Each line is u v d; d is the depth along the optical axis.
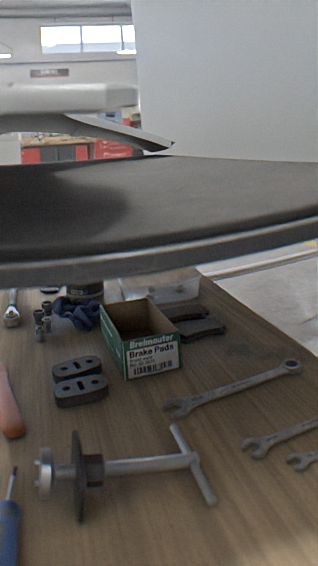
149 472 0.353
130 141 1.353
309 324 1.429
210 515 0.299
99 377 0.541
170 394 0.508
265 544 0.262
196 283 0.960
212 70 1.067
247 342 0.633
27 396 0.519
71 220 0.347
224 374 0.544
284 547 0.256
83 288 0.924
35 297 0.934
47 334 0.729
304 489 0.313
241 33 0.908
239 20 0.915
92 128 1.211
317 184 0.396
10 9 9.643
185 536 0.280
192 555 0.260
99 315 0.768
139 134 1.191
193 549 0.266
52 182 0.688
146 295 0.877
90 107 0.280
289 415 0.428
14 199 0.494
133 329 0.724
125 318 0.727
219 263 2.376
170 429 0.423
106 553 0.268
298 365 0.521
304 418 0.417
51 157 8.993
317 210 0.310
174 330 0.606
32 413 0.478
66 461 0.385
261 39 0.824
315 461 0.346
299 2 0.691
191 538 0.277
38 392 0.529
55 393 0.502
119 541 0.280
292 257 1.726
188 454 0.369
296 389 0.478
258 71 0.838
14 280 0.252
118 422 0.454
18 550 0.272
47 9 9.818
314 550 0.249
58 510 0.316
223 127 1.004
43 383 0.554
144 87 1.741
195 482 0.342
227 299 0.835
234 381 0.522
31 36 9.583
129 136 1.264
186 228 0.289
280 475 0.336
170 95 1.408
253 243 0.288
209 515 0.300
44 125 1.213
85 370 0.564
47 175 0.836
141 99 1.794
